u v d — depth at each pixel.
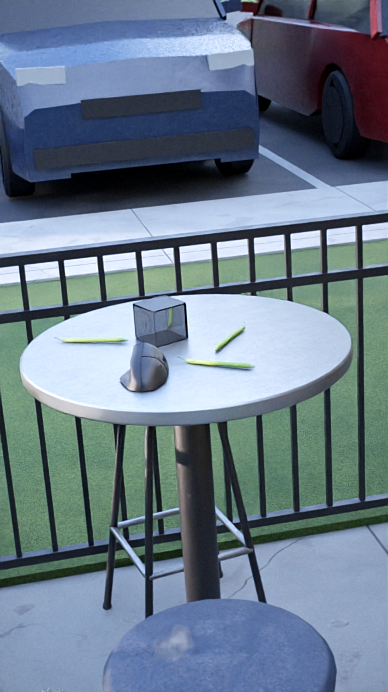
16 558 3.314
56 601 3.291
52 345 2.267
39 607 3.267
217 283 3.172
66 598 3.303
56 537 3.323
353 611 3.149
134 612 3.212
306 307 2.395
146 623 1.839
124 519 3.353
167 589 3.314
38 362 2.179
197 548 2.342
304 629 1.795
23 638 3.125
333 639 3.031
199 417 1.921
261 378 2.029
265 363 2.099
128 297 3.131
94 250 3.050
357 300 3.290
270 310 2.391
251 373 2.055
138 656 1.750
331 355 2.117
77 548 3.347
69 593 3.327
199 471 2.282
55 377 2.097
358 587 3.262
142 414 1.927
